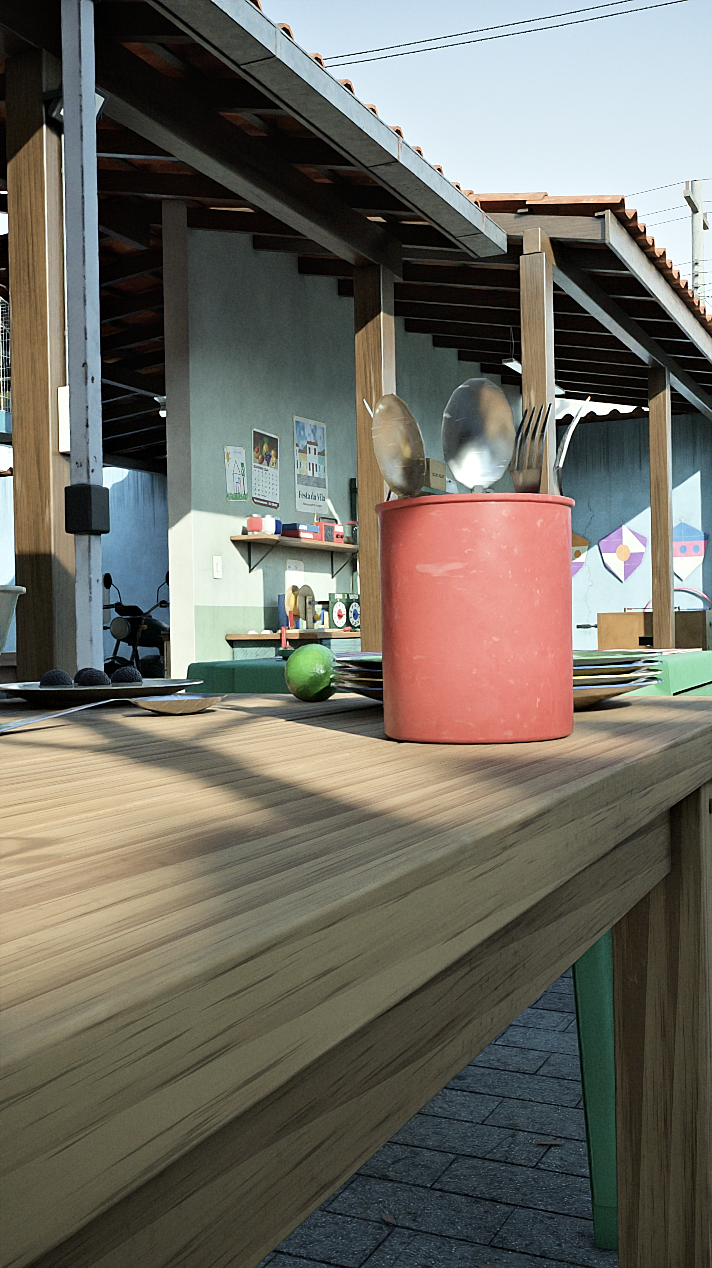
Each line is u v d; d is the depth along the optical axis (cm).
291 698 109.1
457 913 34.5
